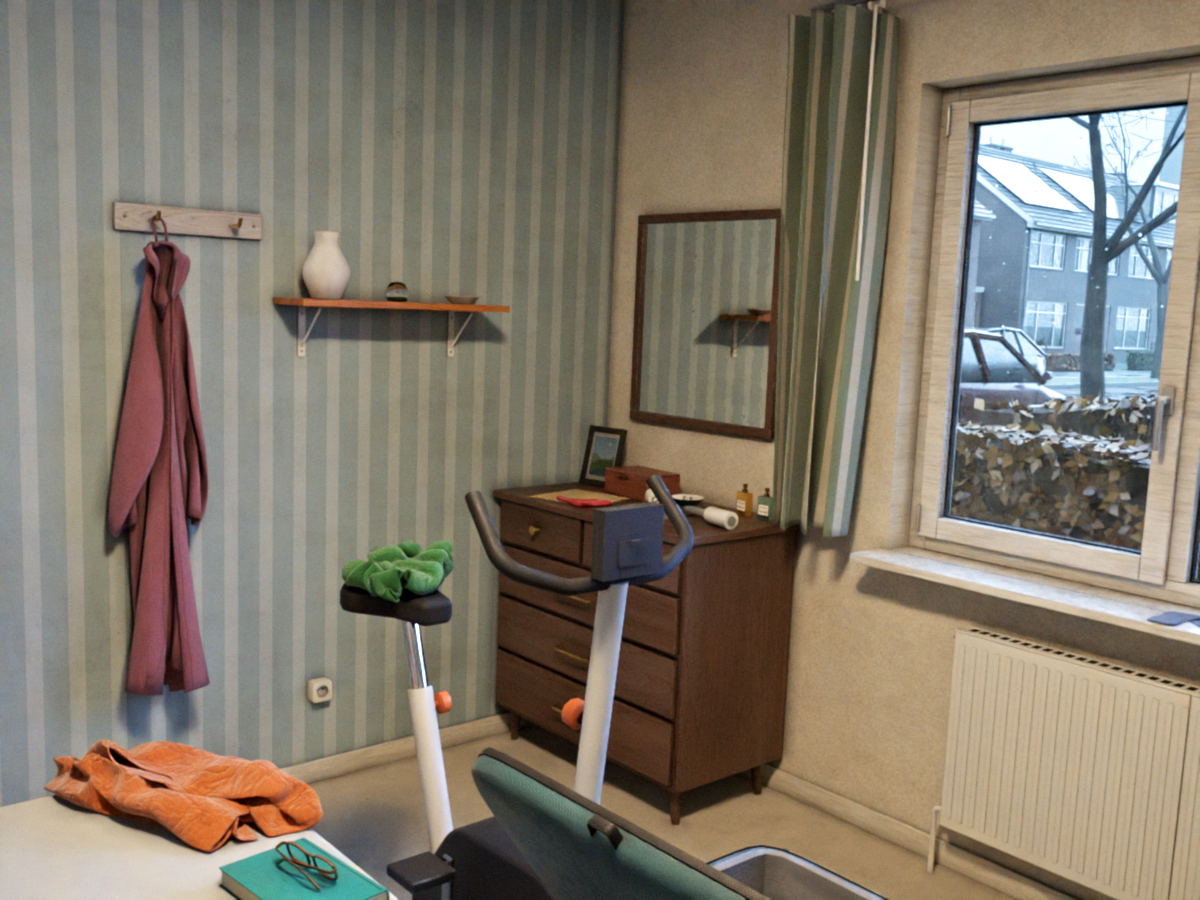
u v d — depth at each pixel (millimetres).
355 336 3467
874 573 3311
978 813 2976
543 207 3868
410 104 3491
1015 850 2900
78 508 3003
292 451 3379
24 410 2887
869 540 3318
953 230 3142
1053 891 2928
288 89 3233
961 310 3173
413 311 3588
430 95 3532
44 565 2965
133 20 2941
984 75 2973
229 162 3149
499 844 2125
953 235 3143
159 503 2991
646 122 3933
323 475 3455
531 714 3779
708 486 3802
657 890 1160
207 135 3101
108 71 2917
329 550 3500
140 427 2938
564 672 3631
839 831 3363
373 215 3456
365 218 3440
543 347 3942
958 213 3128
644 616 3327
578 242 3985
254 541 3337
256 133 3189
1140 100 2741
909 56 3129
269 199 3237
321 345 3398
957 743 3012
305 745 3530
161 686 3031
